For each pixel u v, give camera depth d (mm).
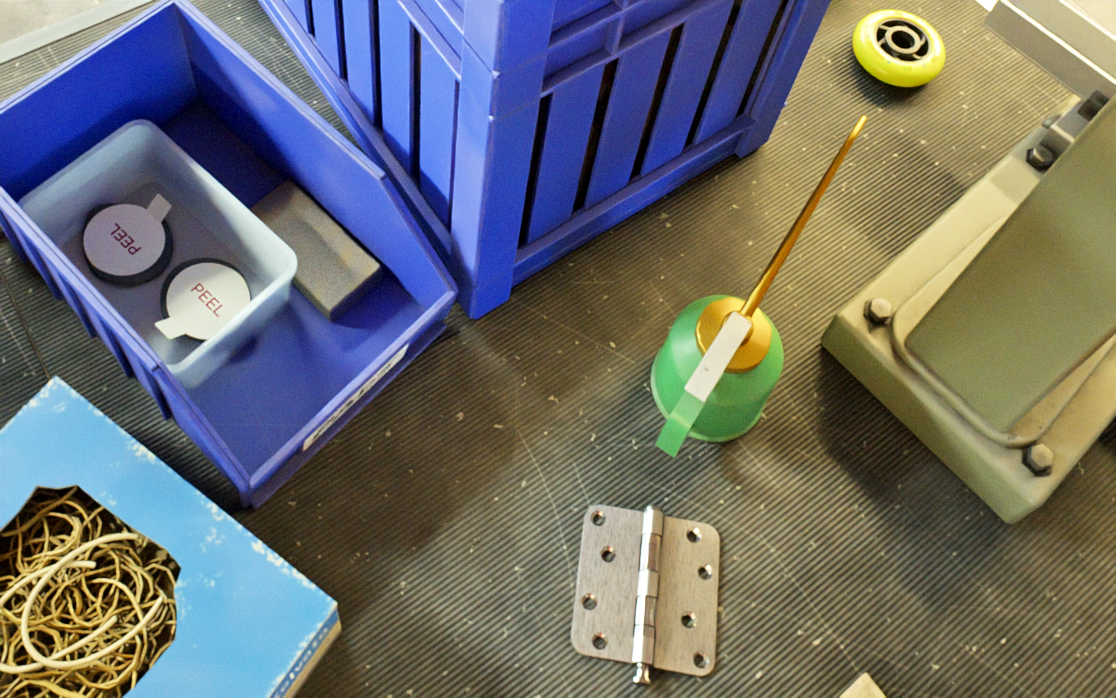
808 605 734
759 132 919
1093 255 652
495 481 768
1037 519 779
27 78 942
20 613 643
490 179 679
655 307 856
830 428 808
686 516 763
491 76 600
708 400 744
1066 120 902
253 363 802
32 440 693
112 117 858
